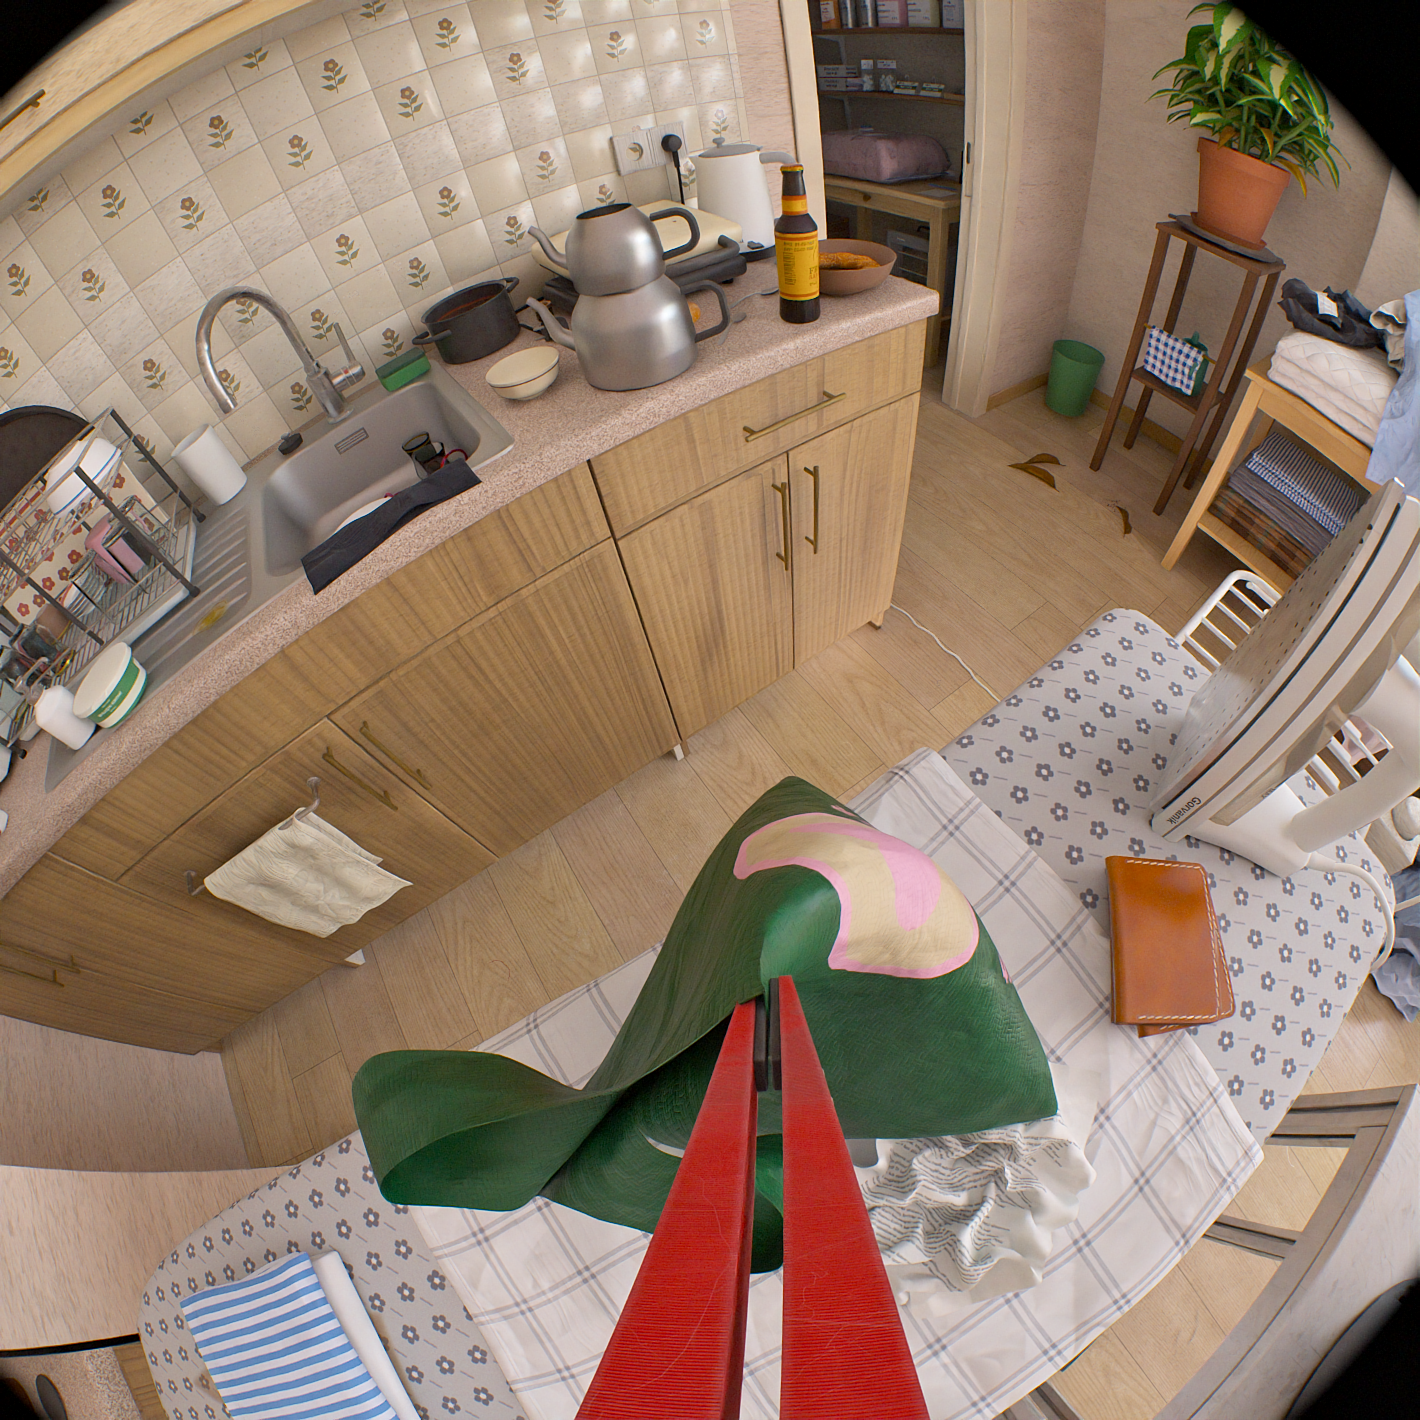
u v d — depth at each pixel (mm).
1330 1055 759
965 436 1931
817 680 1519
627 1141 218
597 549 848
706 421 776
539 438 687
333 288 780
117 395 670
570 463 696
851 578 1268
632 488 798
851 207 2304
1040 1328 216
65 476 472
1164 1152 250
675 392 696
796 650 1364
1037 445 1854
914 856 215
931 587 1604
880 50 1469
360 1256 304
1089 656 435
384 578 689
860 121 1856
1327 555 198
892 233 1995
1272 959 286
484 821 1175
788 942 137
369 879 1000
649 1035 271
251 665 633
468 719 949
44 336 515
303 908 949
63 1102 723
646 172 881
